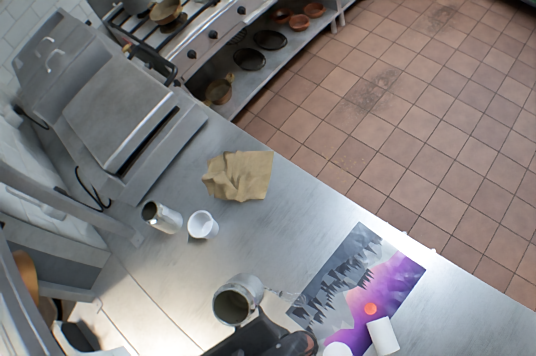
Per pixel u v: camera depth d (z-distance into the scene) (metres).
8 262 0.197
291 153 1.913
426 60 2.201
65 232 0.603
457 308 0.760
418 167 1.902
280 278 0.772
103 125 0.706
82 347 0.622
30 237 0.483
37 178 0.662
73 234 0.635
